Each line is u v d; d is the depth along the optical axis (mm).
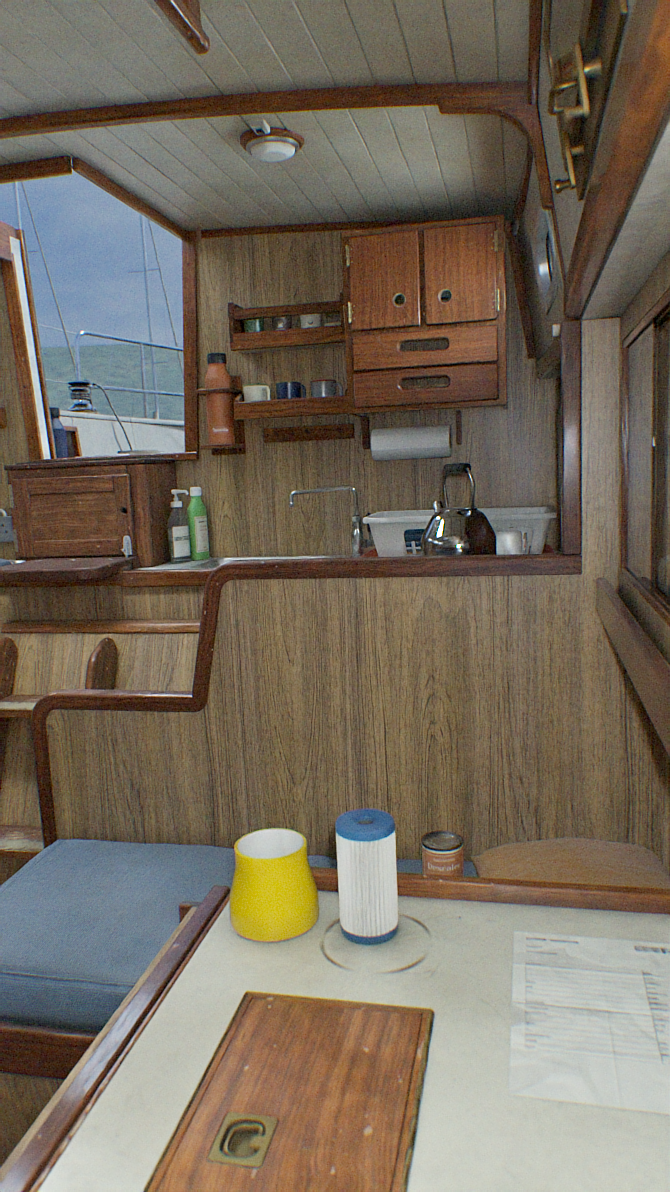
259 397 2504
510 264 2380
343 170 2016
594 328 1380
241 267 2545
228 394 2534
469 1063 701
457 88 1514
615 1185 578
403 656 1534
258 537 2663
